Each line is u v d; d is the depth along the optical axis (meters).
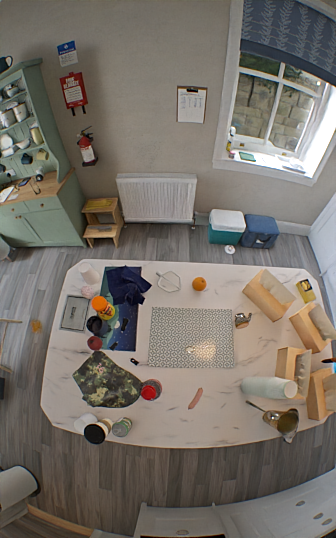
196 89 0.984
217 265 0.997
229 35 0.536
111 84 0.948
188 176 1.661
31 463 0.970
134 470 1.078
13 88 0.661
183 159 1.585
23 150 1.179
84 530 0.569
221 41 0.602
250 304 0.888
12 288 1.932
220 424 0.627
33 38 0.397
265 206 1.983
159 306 0.892
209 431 0.614
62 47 0.570
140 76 0.906
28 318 1.756
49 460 1.034
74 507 0.757
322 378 0.603
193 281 0.899
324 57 0.450
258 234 1.938
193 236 2.254
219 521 0.582
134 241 2.226
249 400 0.670
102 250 2.171
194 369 0.751
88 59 0.723
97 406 0.665
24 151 1.166
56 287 1.941
